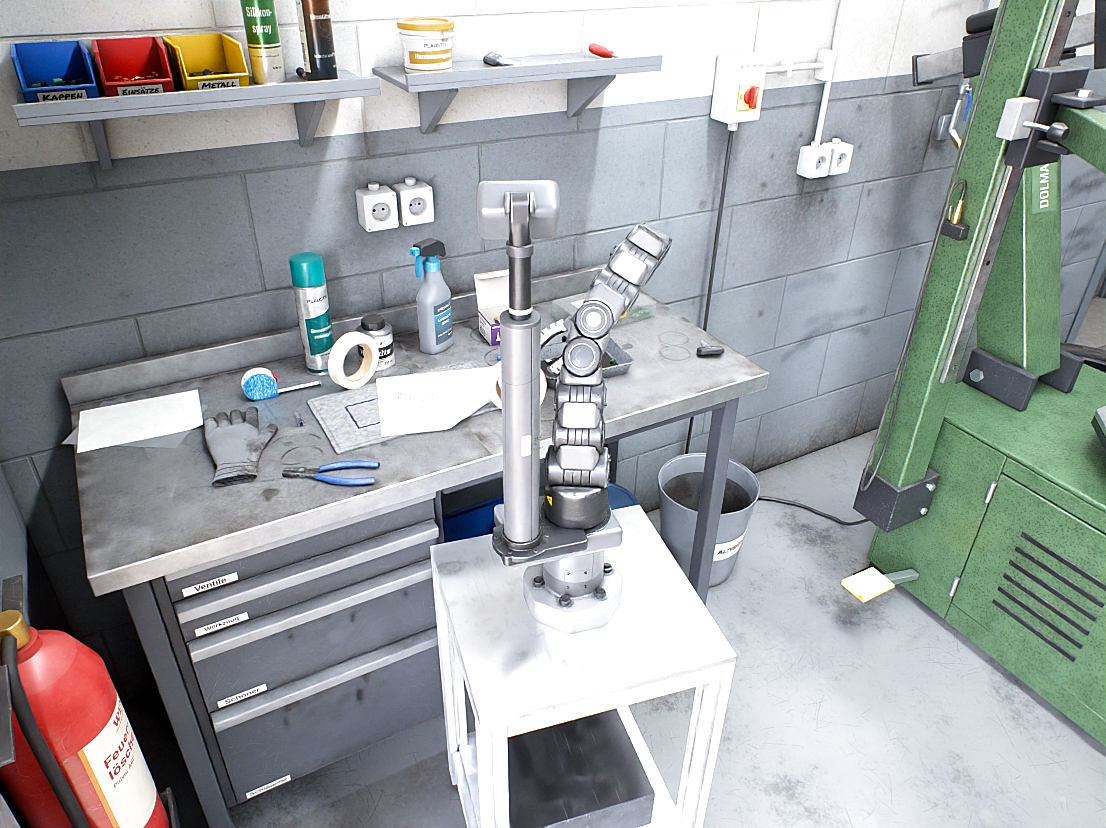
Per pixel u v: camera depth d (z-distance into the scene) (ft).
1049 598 6.361
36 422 5.198
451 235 6.015
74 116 3.971
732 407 5.856
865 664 7.045
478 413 5.116
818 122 7.177
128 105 4.060
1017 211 6.584
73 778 3.291
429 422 5.003
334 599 4.792
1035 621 6.522
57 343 5.036
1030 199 6.538
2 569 4.526
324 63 4.622
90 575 3.863
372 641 5.191
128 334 5.219
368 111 5.293
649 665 4.130
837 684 6.859
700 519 6.462
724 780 6.092
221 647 4.513
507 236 3.313
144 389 5.309
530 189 3.179
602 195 6.505
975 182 5.534
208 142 4.915
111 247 4.928
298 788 5.978
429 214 5.664
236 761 5.105
